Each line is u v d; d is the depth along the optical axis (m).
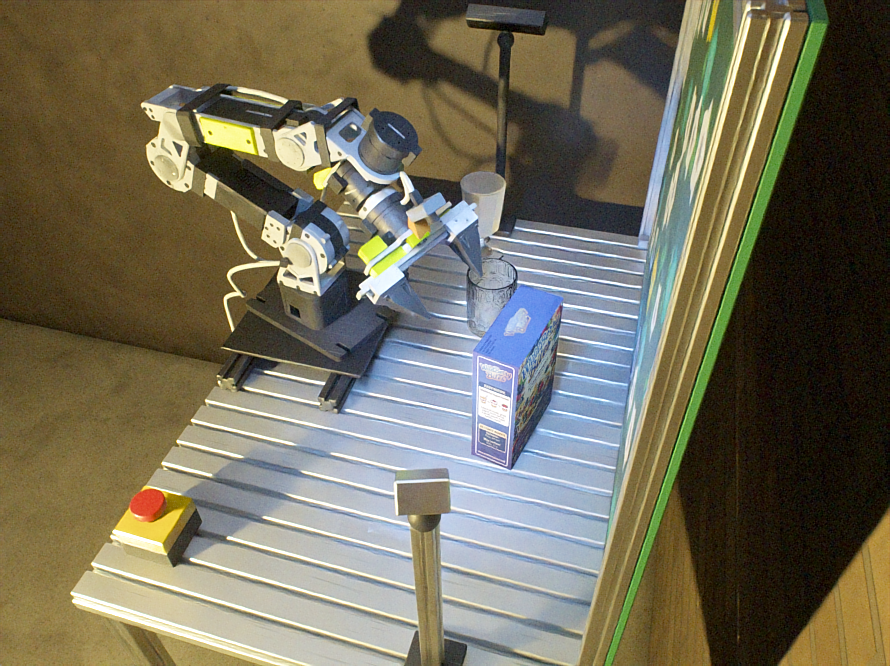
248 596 0.851
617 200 1.505
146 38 1.562
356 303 1.162
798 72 0.249
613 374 1.101
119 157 1.815
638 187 1.472
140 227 1.963
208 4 1.468
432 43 1.392
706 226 0.298
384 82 1.475
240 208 1.029
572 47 1.323
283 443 1.021
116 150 1.802
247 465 0.990
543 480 0.972
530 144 1.476
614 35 1.289
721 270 0.310
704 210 0.294
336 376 1.068
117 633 0.932
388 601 0.844
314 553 0.891
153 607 0.843
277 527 0.920
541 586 0.854
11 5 1.602
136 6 1.517
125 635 0.927
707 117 0.565
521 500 0.949
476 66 1.398
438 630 0.705
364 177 0.900
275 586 0.869
